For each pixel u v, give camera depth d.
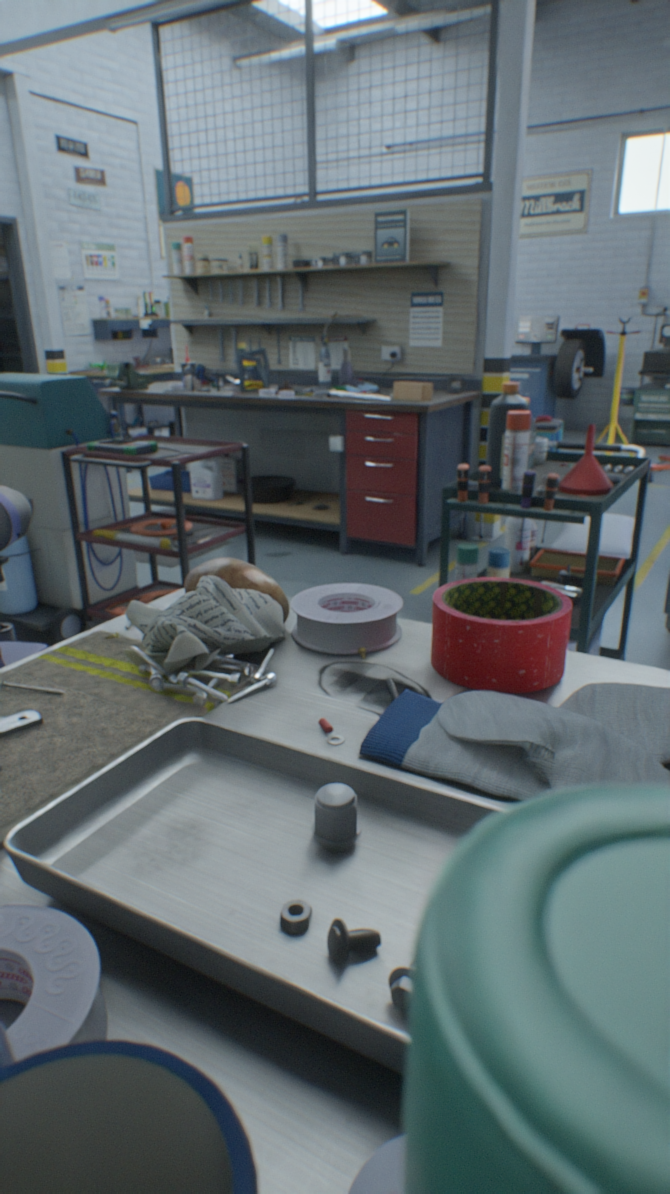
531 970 0.074
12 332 9.848
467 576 2.262
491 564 2.213
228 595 0.611
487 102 4.099
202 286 5.285
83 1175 0.197
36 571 3.385
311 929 0.330
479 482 2.055
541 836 0.093
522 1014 0.069
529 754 0.445
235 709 0.541
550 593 0.598
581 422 9.147
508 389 2.209
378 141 9.346
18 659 0.825
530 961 0.075
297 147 9.508
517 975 0.073
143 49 7.234
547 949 0.078
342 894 0.349
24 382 3.054
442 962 0.076
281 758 0.433
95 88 6.849
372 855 0.374
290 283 4.935
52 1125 0.189
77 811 0.394
